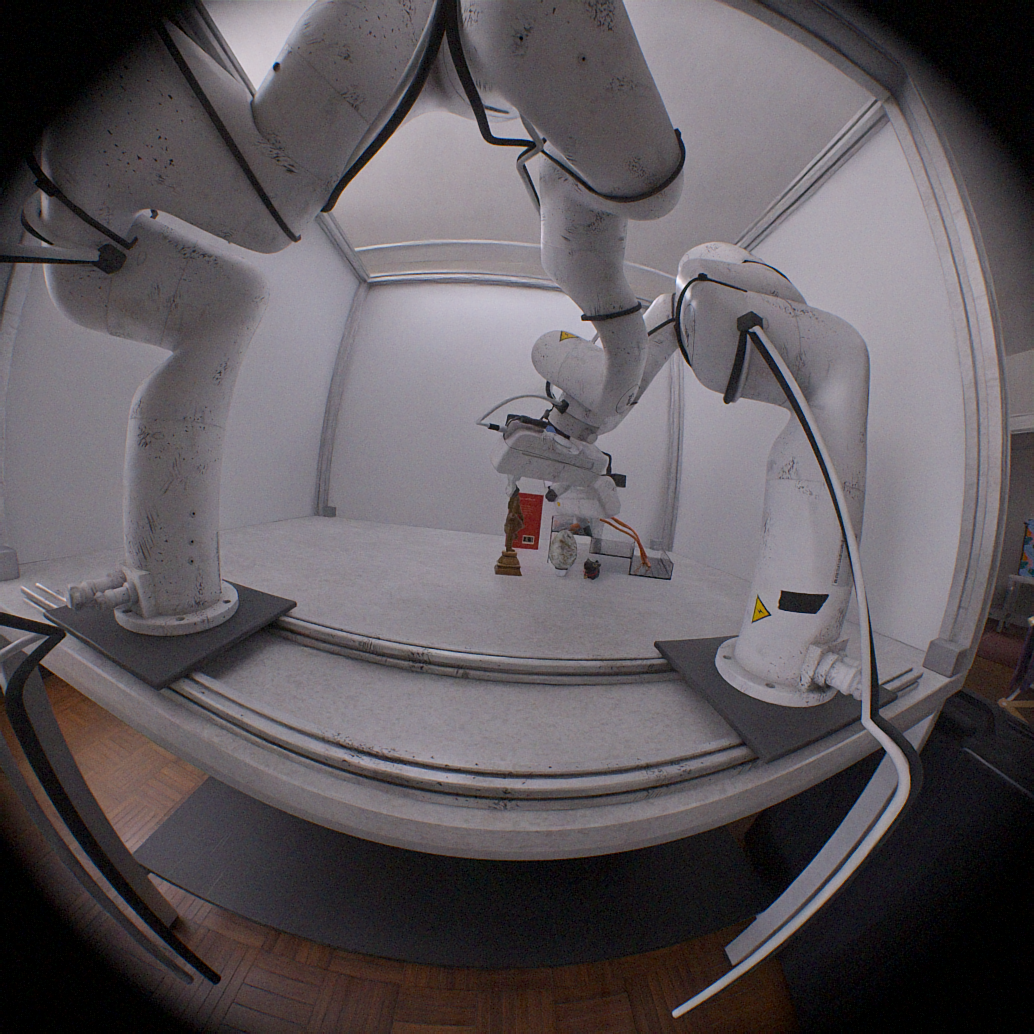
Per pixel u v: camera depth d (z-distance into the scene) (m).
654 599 0.513
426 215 1.433
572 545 0.612
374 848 0.372
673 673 0.252
